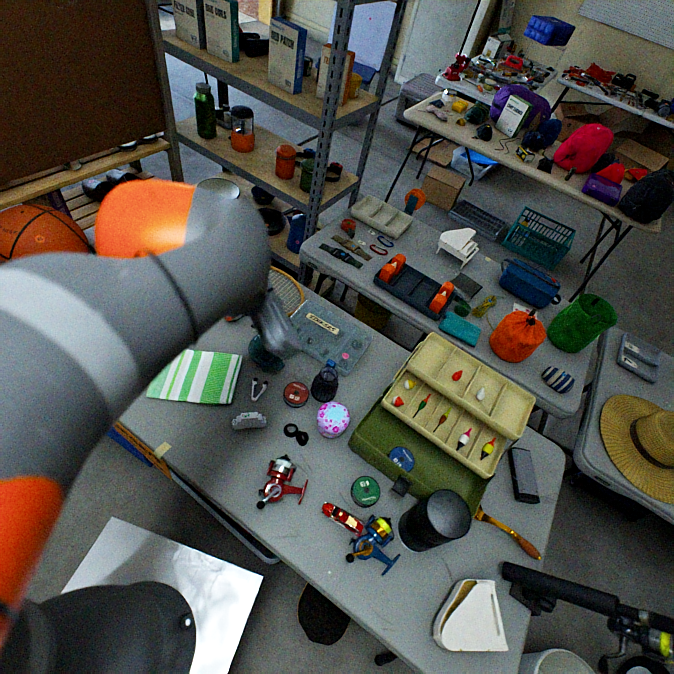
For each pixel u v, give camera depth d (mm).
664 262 3501
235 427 1011
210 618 783
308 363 1195
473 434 1017
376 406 1140
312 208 1581
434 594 874
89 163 1341
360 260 1543
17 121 1071
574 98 4570
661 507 1124
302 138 3639
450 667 798
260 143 1831
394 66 5164
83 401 233
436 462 1070
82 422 233
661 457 1153
